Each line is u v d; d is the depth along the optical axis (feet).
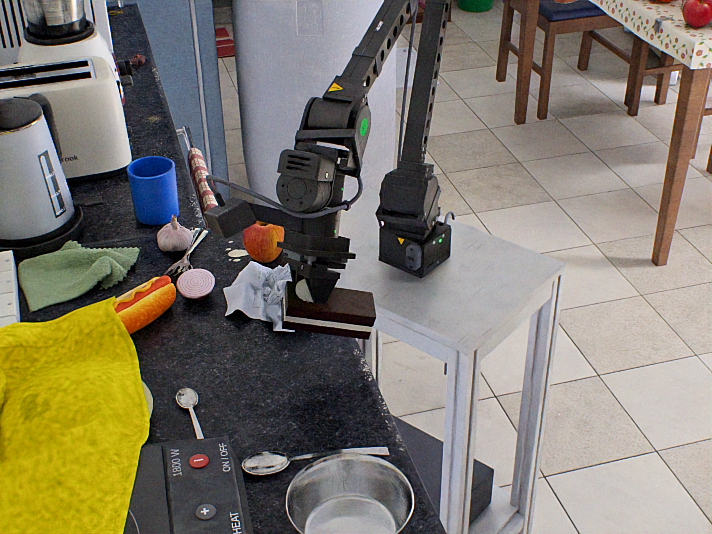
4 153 4.927
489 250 5.825
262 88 9.470
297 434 4.058
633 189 11.459
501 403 8.387
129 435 3.903
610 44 13.561
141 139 6.364
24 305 4.842
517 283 5.536
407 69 5.448
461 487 5.631
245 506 3.483
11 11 6.796
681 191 9.630
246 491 3.798
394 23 4.496
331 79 9.259
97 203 5.410
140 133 6.438
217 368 4.420
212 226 4.113
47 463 3.549
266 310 4.655
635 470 7.717
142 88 7.051
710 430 8.083
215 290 4.931
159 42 9.068
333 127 4.099
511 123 12.971
